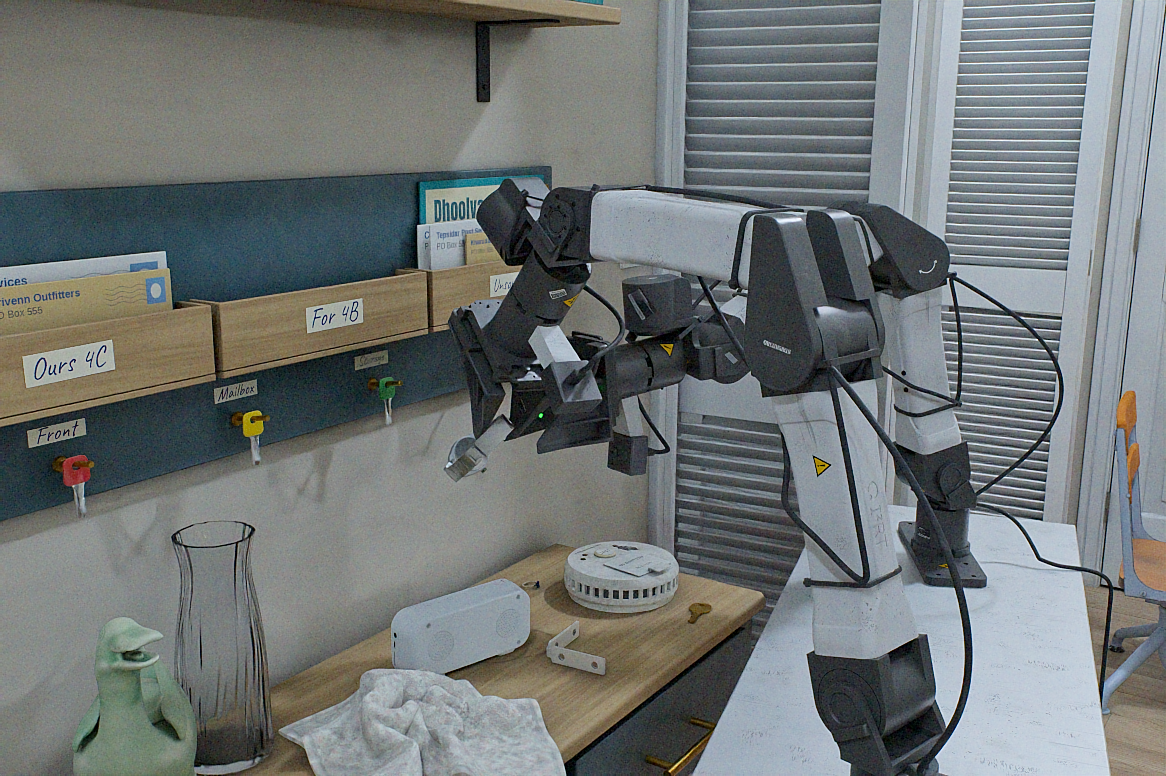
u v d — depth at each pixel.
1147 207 3.332
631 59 1.639
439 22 1.305
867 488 0.870
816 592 0.892
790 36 1.709
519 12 1.228
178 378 1.011
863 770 0.879
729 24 1.751
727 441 1.957
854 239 0.896
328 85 1.181
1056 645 1.249
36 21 0.925
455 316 1.148
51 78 0.940
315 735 1.050
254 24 1.097
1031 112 2.822
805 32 1.693
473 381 1.165
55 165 0.952
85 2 0.957
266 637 1.206
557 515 1.629
